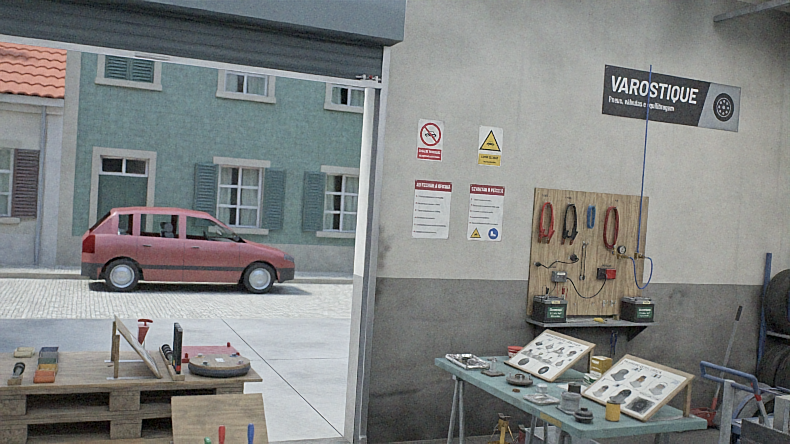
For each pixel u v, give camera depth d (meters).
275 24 4.654
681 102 6.283
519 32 5.628
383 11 4.826
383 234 5.274
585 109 5.902
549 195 5.788
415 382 5.435
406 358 5.396
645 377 3.520
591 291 5.995
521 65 5.649
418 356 5.433
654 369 3.540
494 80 5.564
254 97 16.725
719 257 6.551
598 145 5.970
